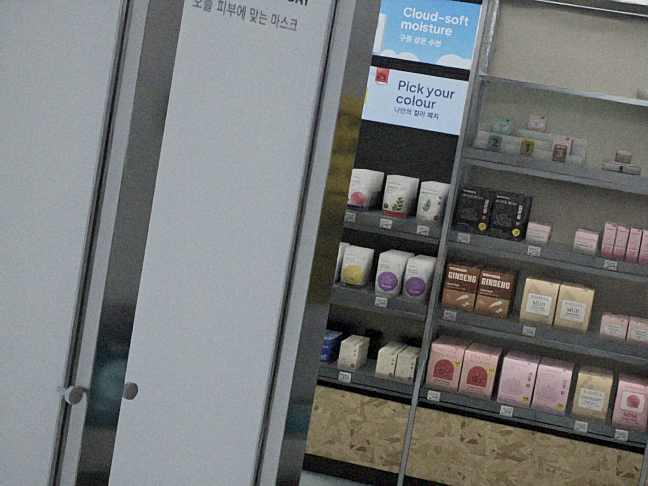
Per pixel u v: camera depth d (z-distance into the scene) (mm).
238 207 1761
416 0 5536
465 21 5497
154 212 1644
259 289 1824
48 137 1496
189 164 1676
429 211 5223
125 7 1542
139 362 1672
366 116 5608
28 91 1463
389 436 5264
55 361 1565
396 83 5571
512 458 5162
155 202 1642
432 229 5203
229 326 1791
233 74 1707
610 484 5086
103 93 1546
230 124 1720
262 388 1869
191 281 1718
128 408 1673
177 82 1634
